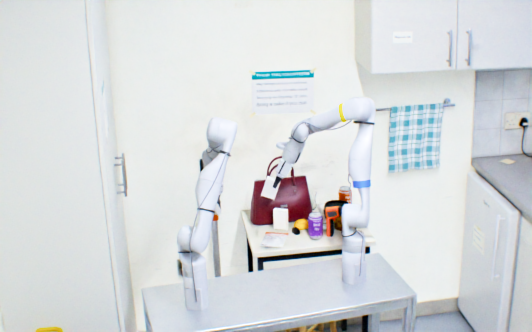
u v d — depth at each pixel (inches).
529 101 156.06
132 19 139.37
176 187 151.09
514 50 139.13
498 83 153.71
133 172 148.81
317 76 148.03
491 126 156.57
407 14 133.99
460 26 136.11
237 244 156.96
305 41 145.47
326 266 130.85
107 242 117.96
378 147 154.64
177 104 145.78
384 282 124.81
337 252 139.82
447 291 168.35
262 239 141.19
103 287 120.33
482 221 151.67
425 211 160.94
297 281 126.26
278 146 134.25
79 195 114.86
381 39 134.79
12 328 120.40
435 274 166.39
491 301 149.11
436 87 152.33
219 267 154.01
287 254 137.31
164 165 149.28
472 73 152.51
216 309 118.56
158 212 152.22
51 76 108.50
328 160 153.95
